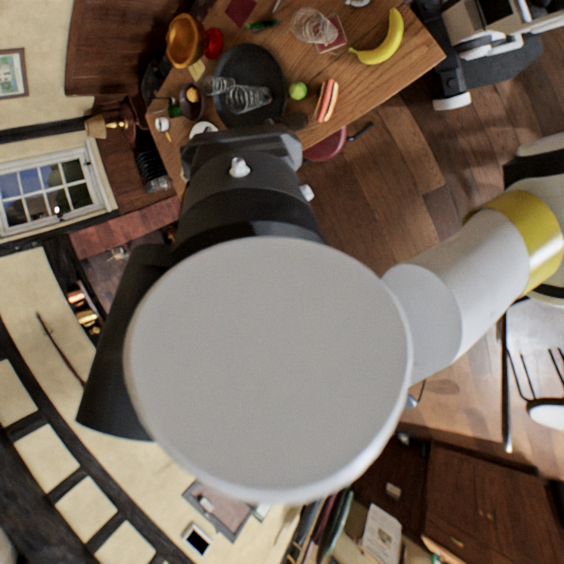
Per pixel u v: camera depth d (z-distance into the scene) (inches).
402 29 18.07
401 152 43.26
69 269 51.34
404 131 42.44
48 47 45.51
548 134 17.90
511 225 2.39
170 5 55.00
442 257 2.68
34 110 60.12
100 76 64.36
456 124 34.17
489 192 28.45
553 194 2.09
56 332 36.05
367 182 49.40
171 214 85.37
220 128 39.09
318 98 26.40
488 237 2.50
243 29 32.72
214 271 1.99
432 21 29.97
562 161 1.99
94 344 40.12
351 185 52.37
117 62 63.41
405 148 42.56
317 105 25.44
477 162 30.91
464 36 16.19
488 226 2.81
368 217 49.59
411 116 41.05
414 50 18.22
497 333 11.98
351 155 51.76
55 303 42.29
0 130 55.07
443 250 2.89
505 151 25.99
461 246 2.70
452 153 35.08
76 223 61.96
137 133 96.24
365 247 50.26
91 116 82.46
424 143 39.47
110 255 84.02
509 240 2.14
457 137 34.16
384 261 46.38
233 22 33.85
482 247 2.36
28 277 41.51
